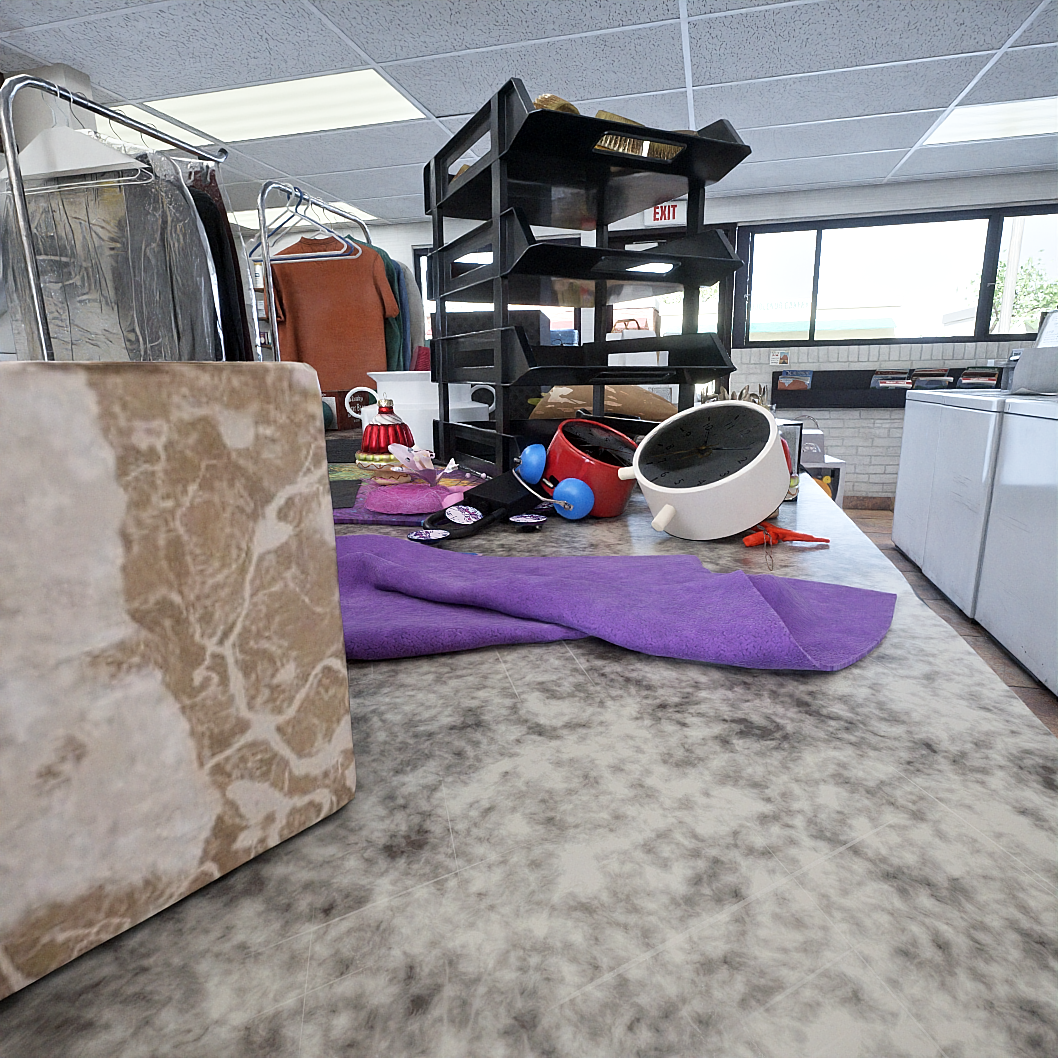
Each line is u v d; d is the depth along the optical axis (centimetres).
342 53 256.6
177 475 14.5
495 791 20.3
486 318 157.6
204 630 15.4
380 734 23.6
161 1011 13.4
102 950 14.8
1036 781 20.3
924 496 333.5
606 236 94.5
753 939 14.8
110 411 13.3
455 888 16.4
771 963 14.2
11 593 12.5
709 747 22.4
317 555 17.4
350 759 19.1
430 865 17.2
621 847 17.8
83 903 14.2
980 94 306.0
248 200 462.7
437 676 28.1
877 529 434.7
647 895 16.1
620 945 14.7
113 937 15.2
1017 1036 12.6
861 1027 12.8
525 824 18.7
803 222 469.0
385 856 17.6
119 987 13.9
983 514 258.9
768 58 267.0
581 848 17.8
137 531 14.0
